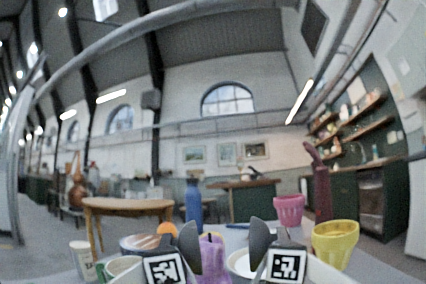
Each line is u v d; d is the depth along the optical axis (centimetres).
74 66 386.6
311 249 32.2
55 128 598.2
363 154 179.8
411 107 84.4
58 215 216.8
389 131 127.2
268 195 132.9
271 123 430.9
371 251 82.1
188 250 7.6
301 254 5.4
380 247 78.6
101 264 14.7
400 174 93.3
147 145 503.3
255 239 7.8
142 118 490.8
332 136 268.6
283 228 8.5
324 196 31.1
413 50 48.6
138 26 333.4
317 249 21.8
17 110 86.0
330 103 278.8
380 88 132.6
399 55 69.2
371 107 154.1
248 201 134.6
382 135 142.0
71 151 555.2
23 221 93.7
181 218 390.6
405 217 77.6
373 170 117.5
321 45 263.1
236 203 135.8
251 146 445.5
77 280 13.5
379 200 102.2
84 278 14.5
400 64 72.0
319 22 236.6
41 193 247.2
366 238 110.8
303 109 420.2
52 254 73.4
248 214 131.5
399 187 90.3
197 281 20.7
